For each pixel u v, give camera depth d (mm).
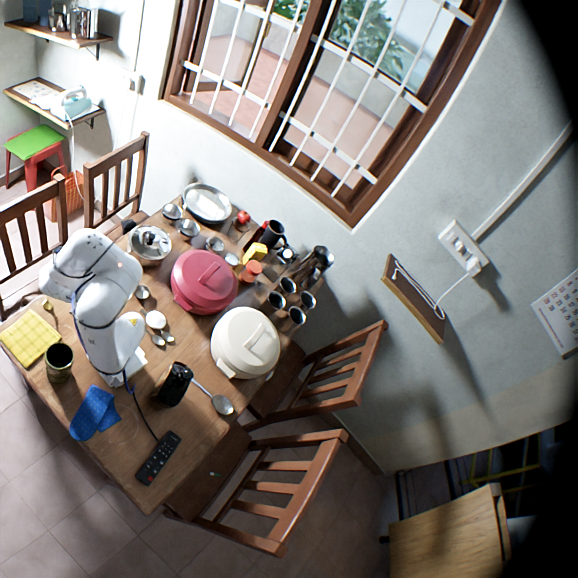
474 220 464
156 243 1133
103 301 575
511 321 385
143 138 1360
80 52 1573
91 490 1373
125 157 1365
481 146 363
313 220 1061
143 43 1244
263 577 1003
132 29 1235
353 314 1059
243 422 1492
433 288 679
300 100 918
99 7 1279
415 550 628
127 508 1311
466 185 456
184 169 1515
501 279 408
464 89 342
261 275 1136
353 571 866
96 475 1412
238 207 1365
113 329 596
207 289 995
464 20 247
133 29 1231
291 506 598
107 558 1179
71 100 1607
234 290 999
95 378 959
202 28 1080
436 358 720
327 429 1389
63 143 2228
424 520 682
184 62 1205
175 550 1168
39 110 1715
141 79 1386
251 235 1247
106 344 612
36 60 1887
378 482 1129
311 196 1037
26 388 1672
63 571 1153
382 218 790
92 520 1290
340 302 1101
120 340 728
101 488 1375
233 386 914
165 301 1094
